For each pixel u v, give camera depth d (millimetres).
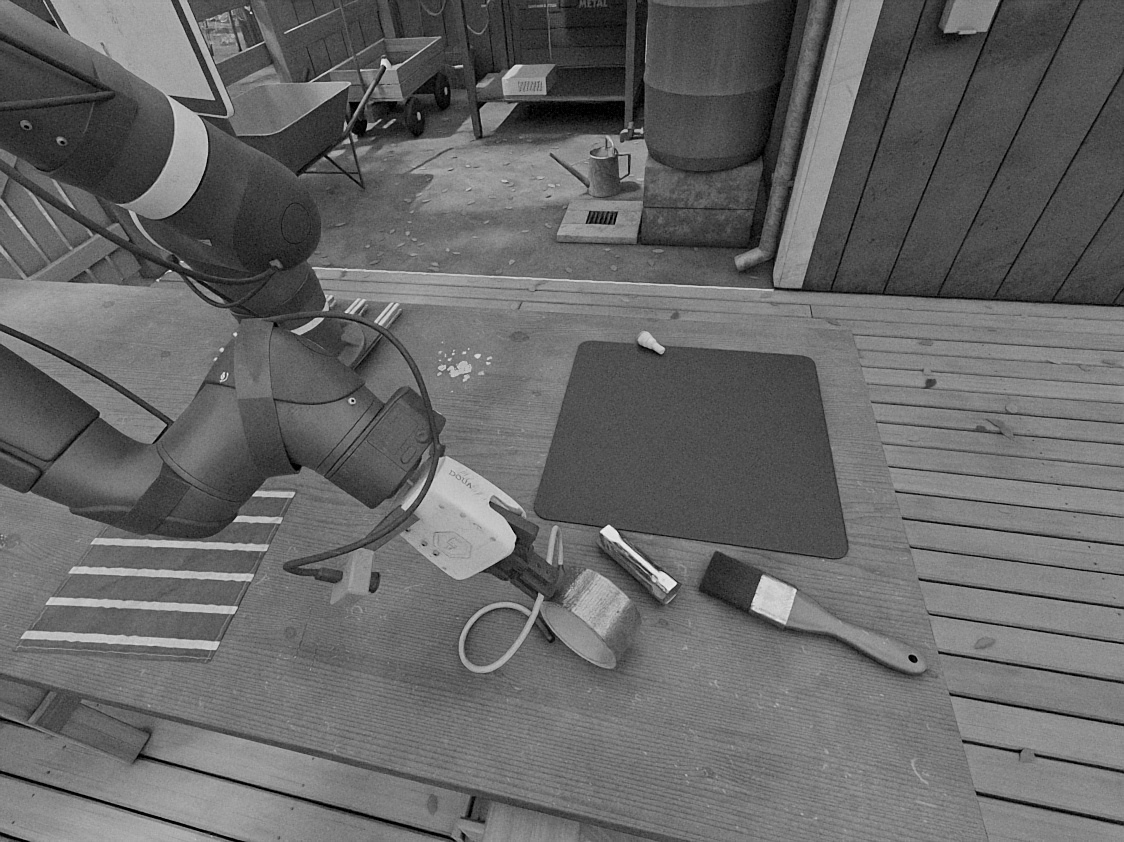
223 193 520
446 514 490
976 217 2026
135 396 477
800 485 725
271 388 438
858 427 790
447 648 612
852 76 1794
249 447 447
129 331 1113
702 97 2167
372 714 570
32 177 2316
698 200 2529
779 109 2818
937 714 531
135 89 446
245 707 584
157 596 684
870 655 563
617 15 4158
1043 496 1575
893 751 512
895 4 1663
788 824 481
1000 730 1184
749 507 707
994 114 1800
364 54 4173
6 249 2253
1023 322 2111
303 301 849
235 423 439
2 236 2233
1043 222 1990
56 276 2409
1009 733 1179
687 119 2248
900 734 521
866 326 2166
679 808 494
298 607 660
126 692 605
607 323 1009
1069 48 1650
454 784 521
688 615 617
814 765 509
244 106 3149
